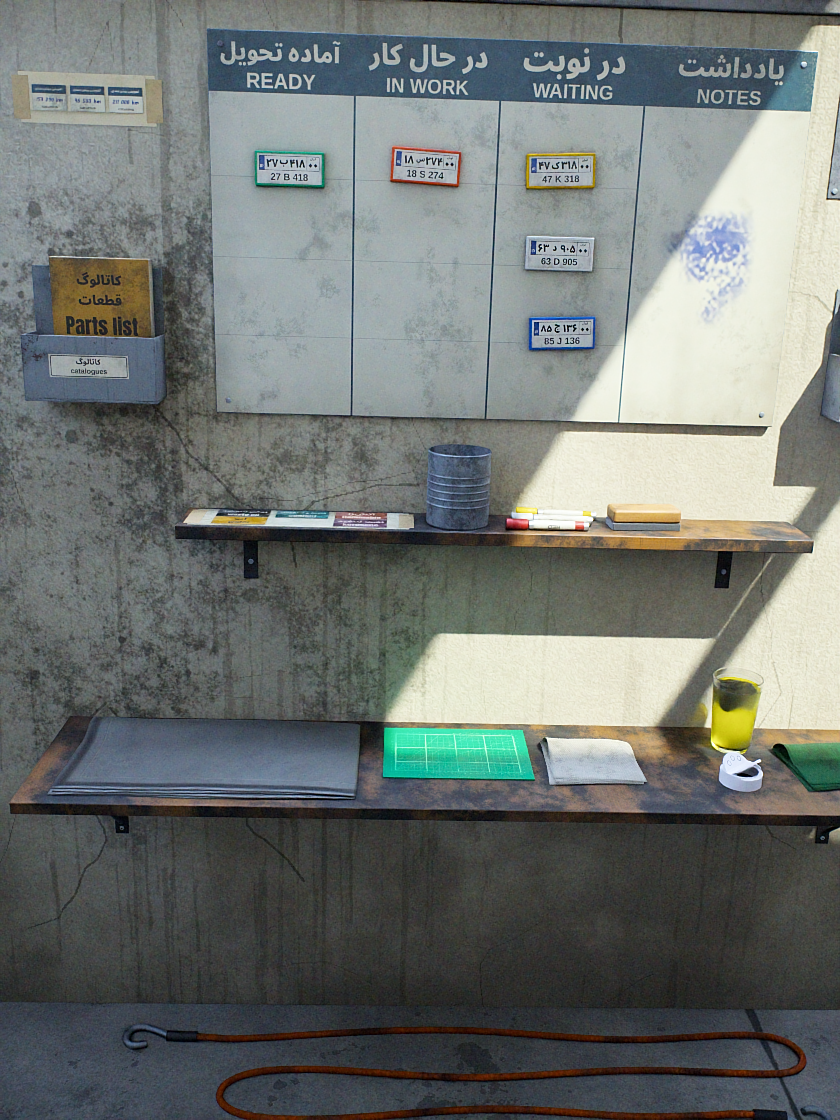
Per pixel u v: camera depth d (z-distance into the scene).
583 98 1.562
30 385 1.600
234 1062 1.870
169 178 1.591
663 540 1.644
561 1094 1.821
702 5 1.532
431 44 1.536
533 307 1.645
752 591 1.798
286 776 1.630
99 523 1.740
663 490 1.745
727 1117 1.775
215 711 1.839
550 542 1.641
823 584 1.798
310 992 2.007
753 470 1.739
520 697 1.844
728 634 1.819
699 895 1.965
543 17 1.541
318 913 1.958
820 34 1.555
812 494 1.752
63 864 1.917
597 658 1.827
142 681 1.820
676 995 2.027
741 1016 2.022
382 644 1.811
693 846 1.936
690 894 1.964
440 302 1.640
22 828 1.895
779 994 2.032
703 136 1.580
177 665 1.813
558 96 1.560
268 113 1.558
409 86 1.552
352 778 1.636
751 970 2.015
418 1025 1.972
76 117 1.564
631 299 1.645
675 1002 2.031
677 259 1.630
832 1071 1.892
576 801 1.600
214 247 1.609
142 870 1.924
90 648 1.801
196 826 1.901
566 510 1.725
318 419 1.699
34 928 1.954
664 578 1.788
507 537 1.637
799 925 1.989
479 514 1.646
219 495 1.731
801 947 2.003
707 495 1.749
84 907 1.943
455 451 1.705
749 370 1.680
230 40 1.529
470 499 1.630
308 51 1.535
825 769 1.711
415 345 1.658
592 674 1.835
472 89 1.555
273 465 1.719
